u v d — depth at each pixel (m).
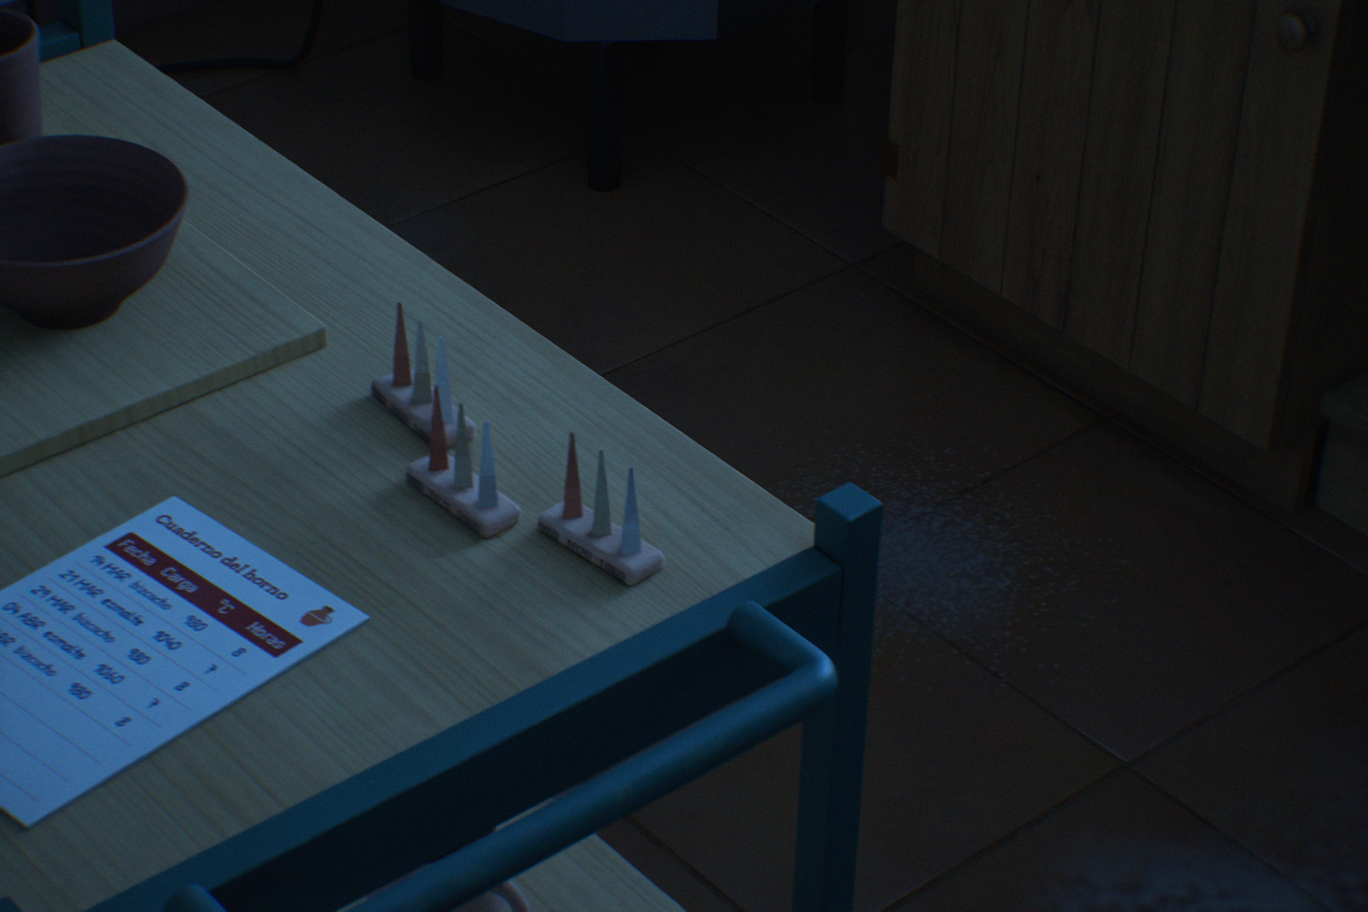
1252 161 2.805
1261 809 2.653
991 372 3.230
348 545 1.510
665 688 1.433
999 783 2.674
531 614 1.466
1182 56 2.827
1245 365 2.910
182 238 1.727
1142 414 3.143
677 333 3.281
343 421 1.601
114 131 1.859
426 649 1.442
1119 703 2.771
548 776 1.404
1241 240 2.853
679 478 1.564
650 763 1.345
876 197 3.537
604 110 3.469
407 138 3.632
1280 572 2.944
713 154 3.615
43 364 1.615
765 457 3.088
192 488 1.547
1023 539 2.980
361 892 1.352
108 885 1.302
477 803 1.378
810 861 1.609
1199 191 2.874
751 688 1.480
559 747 1.400
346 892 1.345
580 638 1.451
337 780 1.362
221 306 1.667
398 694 1.413
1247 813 2.649
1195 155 2.860
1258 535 2.994
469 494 1.529
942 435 3.128
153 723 1.387
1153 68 2.863
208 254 1.713
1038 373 3.231
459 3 3.475
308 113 3.679
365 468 1.565
